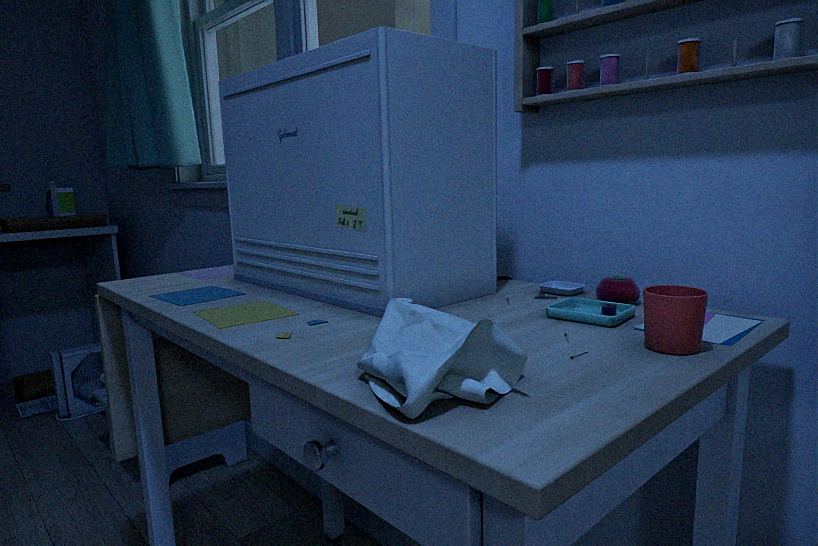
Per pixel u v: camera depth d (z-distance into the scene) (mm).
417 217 734
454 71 750
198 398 1237
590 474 369
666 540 859
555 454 365
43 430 2165
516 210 982
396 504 467
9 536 1512
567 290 822
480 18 982
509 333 644
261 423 641
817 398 686
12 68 2593
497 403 449
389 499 473
